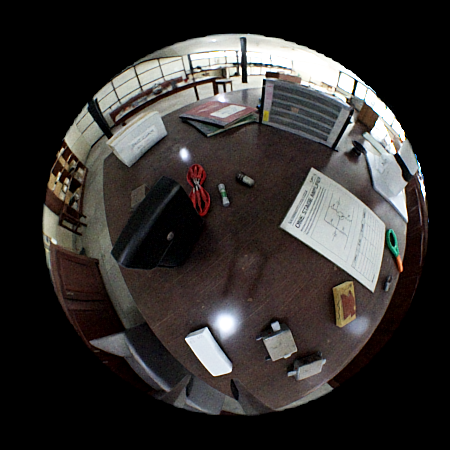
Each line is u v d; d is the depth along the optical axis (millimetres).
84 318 372
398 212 230
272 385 118
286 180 279
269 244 228
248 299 196
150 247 116
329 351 137
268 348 139
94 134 2596
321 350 143
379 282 173
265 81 225
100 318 582
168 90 1314
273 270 211
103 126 1731
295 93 226
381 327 372
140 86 2494
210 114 383
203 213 247
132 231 97
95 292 752
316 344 151
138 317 887
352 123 463
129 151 303
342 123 229
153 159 339
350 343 132
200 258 225
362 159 319
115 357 347
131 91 2404
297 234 229
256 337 160
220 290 204
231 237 237
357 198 253
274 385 118
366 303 163
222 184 267
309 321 172
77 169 1659
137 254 101
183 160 322
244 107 398
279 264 215
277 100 274
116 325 714
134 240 96
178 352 158
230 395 108
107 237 1217
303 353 147
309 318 175
